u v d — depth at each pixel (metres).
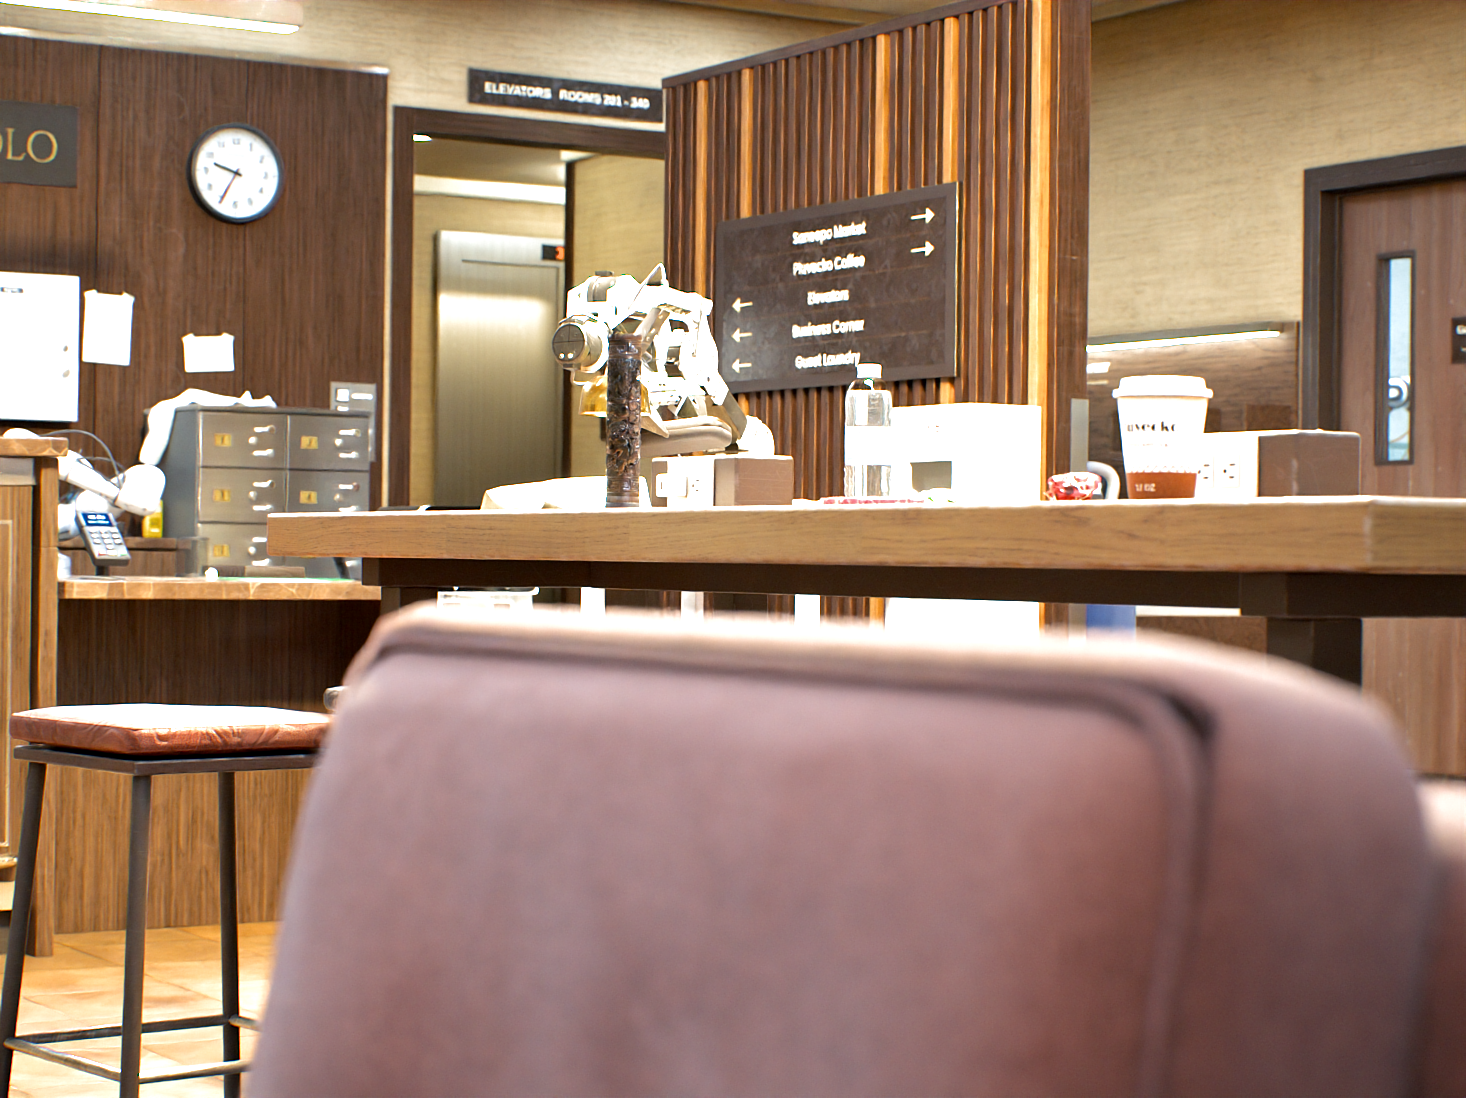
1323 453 2.913
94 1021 5.401
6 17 8.589
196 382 8.882
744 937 0.819
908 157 6.836
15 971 3.843
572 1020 0.896
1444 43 8.645
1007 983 0.722
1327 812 0.714
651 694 0.919
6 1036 3.843
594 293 4.440
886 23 6.911
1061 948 0.716
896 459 6.529
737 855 0.829
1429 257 8.787
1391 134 8.827
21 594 6.249
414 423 12.154
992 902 0.730
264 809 6.879
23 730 3.810
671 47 9.773
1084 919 0.715
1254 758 0.708
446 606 1.103
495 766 0.972
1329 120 9.055
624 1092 0.867
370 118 9.179
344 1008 0.997
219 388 8.921
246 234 8.966
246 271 8.965
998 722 0.768
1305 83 9.148
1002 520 2.711
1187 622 8.924
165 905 6.752
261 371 8.992
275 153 8.965
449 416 12.204
